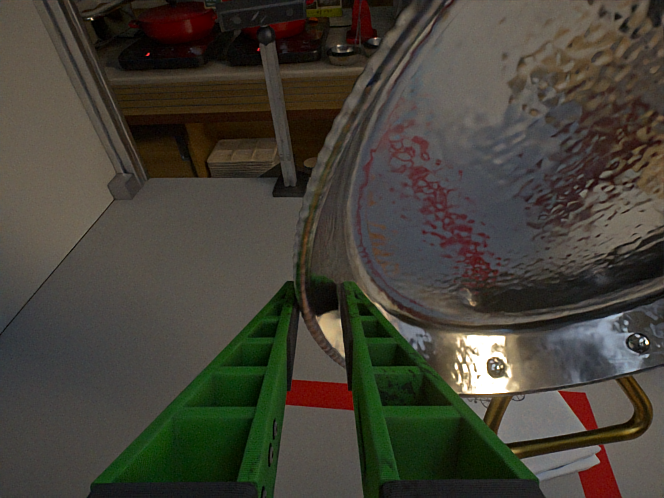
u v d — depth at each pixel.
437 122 0.122
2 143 0.571
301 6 0.585
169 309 0.585
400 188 0.141
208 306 0.583
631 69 0.117
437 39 0.102
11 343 0.560
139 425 0.461
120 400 0.485
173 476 0.072
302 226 0.097
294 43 1.342
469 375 0.219
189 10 1.402
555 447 0.235
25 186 0.609
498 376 0.225
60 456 0.441
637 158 0.145
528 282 0.203
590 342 0.232
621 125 0.132
